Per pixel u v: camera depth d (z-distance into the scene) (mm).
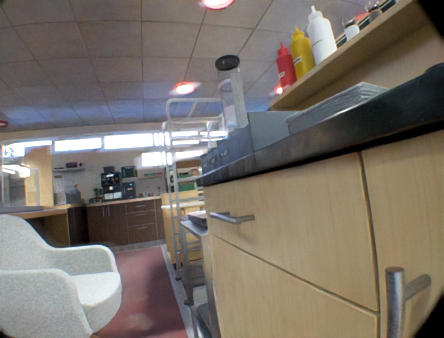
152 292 2063
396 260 163
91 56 2495
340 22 2384
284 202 314
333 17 2297
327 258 240
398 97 137
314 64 706
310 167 258
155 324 1489
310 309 271
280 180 319
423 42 420
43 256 1161
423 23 395
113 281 1101
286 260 320
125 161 4820
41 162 3250
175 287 2129
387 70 523
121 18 2014
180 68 3046
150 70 2994
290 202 301
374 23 427
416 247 147
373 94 242
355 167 199
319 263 253
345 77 653
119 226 4071
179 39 2452
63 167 4484
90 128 4727
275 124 402
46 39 2070
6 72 2414
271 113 403
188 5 1983
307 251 273
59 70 2635
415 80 124
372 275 185
